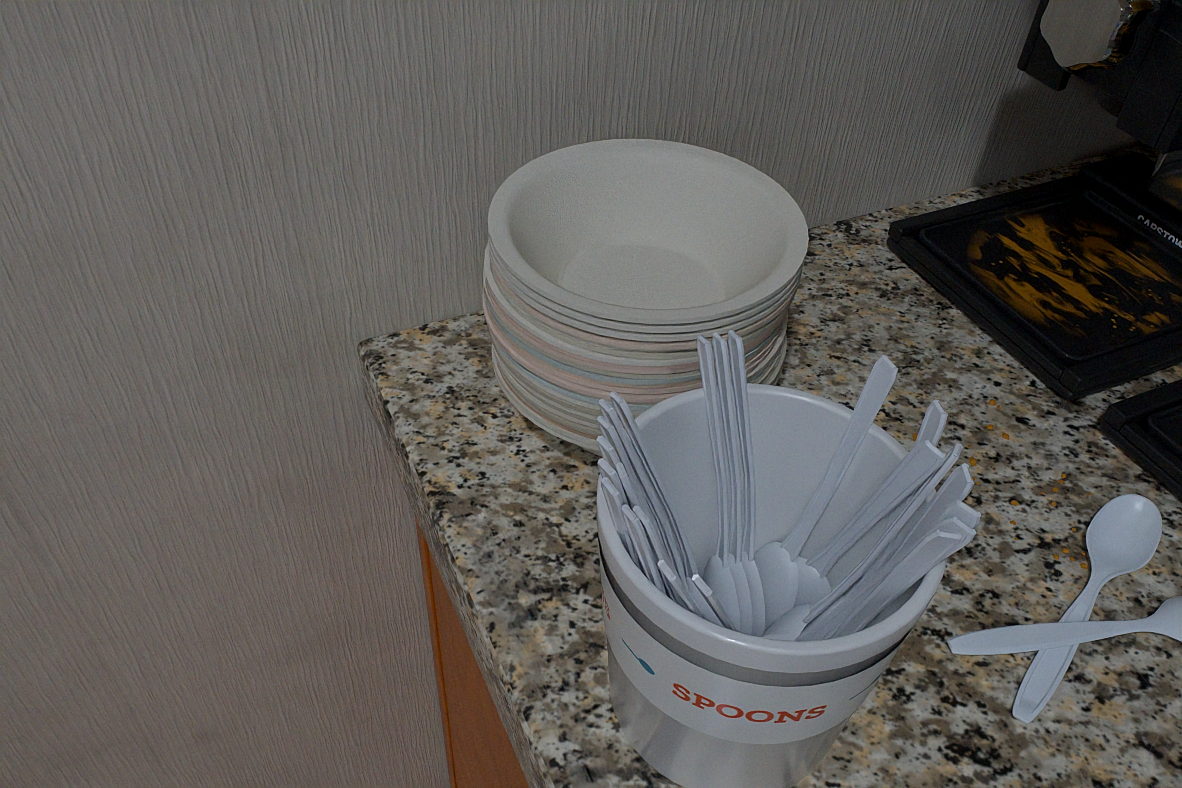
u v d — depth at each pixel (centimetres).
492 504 49.2
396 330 58.8
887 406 55.5
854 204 68.9
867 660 31.2
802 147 63.2
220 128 46.4
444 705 84.8
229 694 74.9
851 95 62.1
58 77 42.1
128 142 45.1
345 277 54.8
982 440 53.8
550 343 43.0
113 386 53.1
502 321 45.2
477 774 77.5
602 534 32.6
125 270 49.0
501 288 44.9
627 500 33.8
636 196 51.3
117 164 45.5
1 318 48.0
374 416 59.3
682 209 51.1
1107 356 55.9
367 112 49.0
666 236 51.5
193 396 55.7
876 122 64.6
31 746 69.1
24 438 52.8
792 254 44.3
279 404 58.7
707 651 30.4
